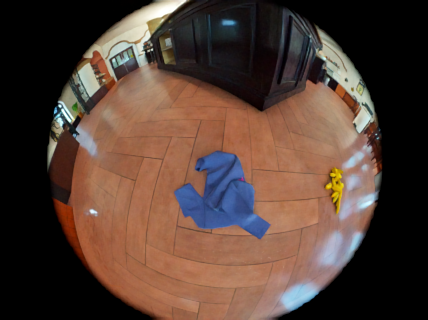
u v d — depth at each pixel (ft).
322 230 0.759
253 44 0.903
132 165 1.415
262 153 1.430
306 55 0.988
